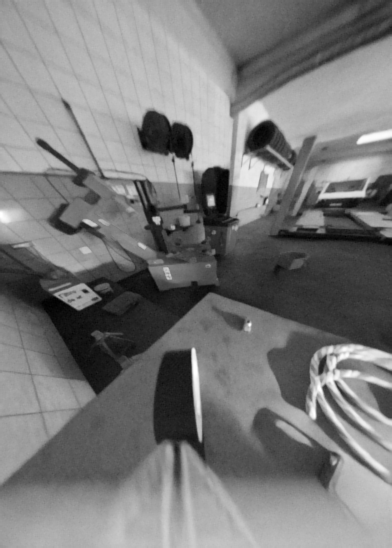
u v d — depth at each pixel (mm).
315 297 1443
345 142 5782
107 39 1072
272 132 2814
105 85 1160
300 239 3233
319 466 167
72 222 1120
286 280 1757
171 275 1540
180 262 1463
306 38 1672
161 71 1414
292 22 1569
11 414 354
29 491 165
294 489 155
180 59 1500
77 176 906
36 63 894
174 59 1458
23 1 791
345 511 138
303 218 4875
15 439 316
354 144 6136
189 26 1433
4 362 477
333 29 1562
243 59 1953
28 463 183
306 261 2198
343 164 8777
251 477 164
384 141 6023
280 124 3873
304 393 229
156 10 1204
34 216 1152
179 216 2463
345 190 7667
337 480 148
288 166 5304
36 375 526
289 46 1761
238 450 182
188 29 1437
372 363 261
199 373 265
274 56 1860
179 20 1351
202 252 1354
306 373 253
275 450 180
